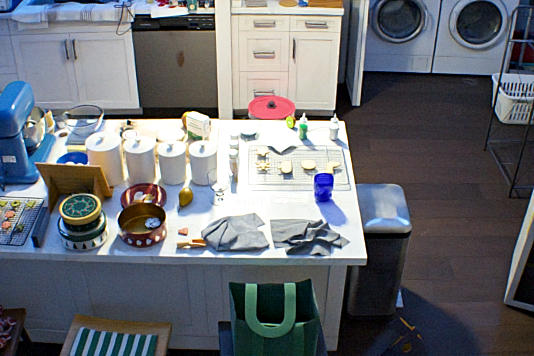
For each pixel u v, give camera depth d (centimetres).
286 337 227.0
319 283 291.8
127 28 446.1
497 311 338.6
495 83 495.3
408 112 506.4
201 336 312.5
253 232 248.9
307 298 238.1
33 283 293.6
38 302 301.4
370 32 536.4
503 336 324.2
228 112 477.9
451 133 482.7
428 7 521.9
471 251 377.6
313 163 285.3
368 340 323.9
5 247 241.8
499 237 387.6
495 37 532.2
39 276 290.7
